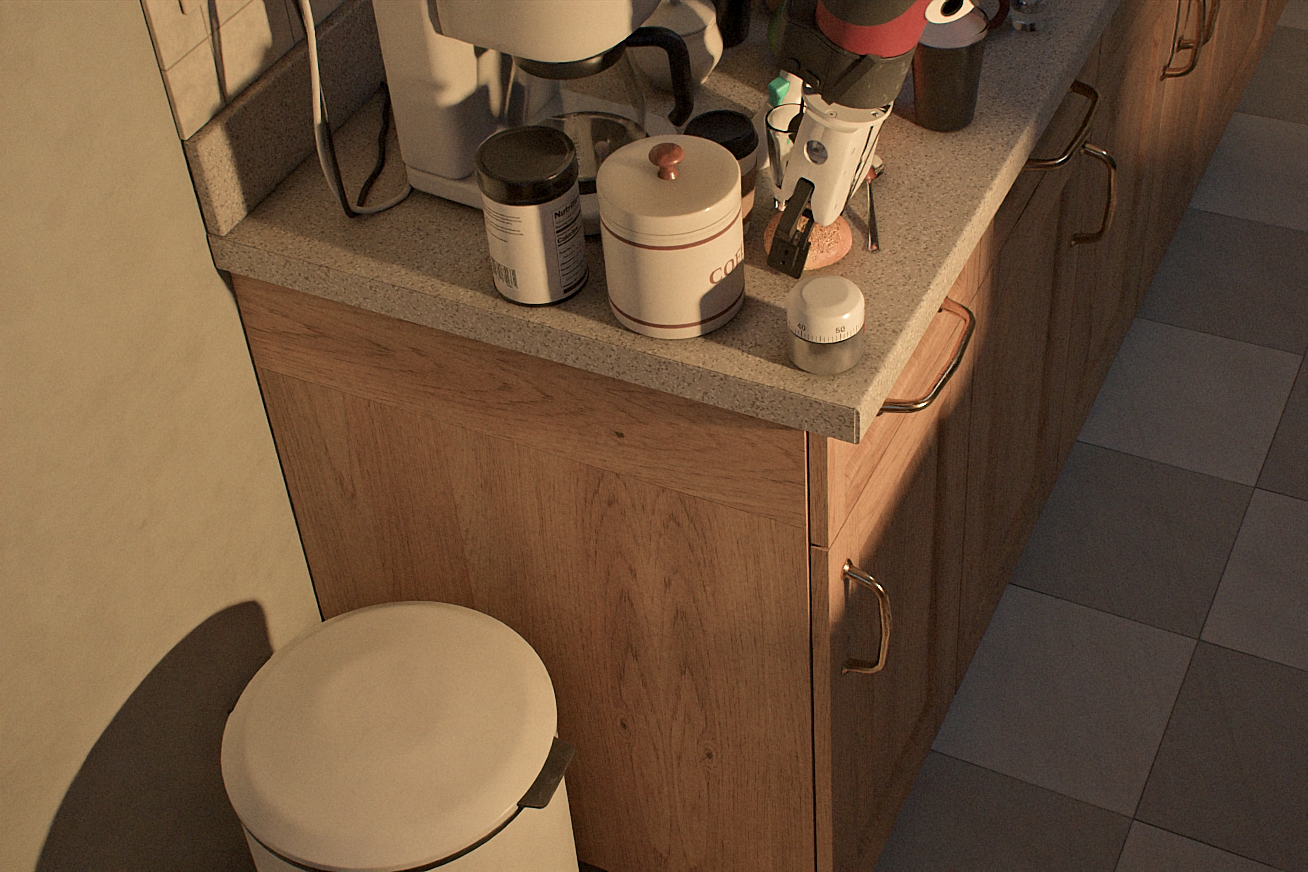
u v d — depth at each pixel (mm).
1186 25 2591
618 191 1521
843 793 1909
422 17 1604
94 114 1560
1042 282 2163
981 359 1980
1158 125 2571
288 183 1783
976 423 2035
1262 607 2521
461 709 1680
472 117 1689
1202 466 2722
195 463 1806
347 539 1967
